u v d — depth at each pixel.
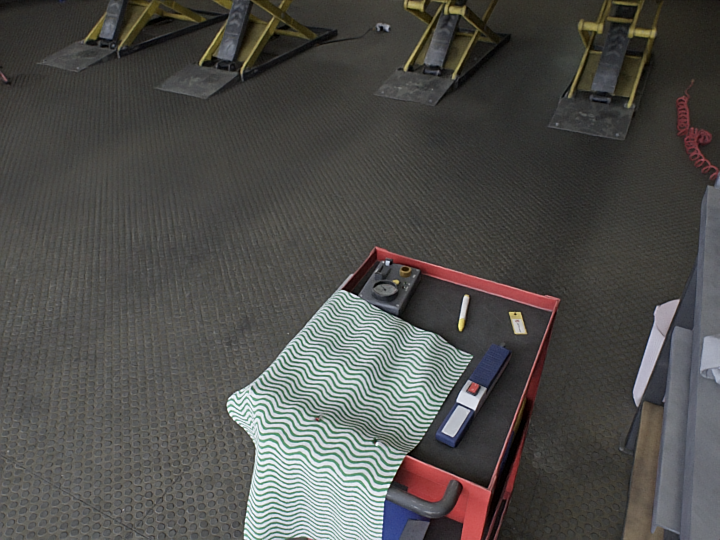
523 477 1.880
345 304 1.229
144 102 4.489
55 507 1.782
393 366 1.111
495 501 1.277
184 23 6.387
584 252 2.908
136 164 3.643
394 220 3.136
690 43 5.927
